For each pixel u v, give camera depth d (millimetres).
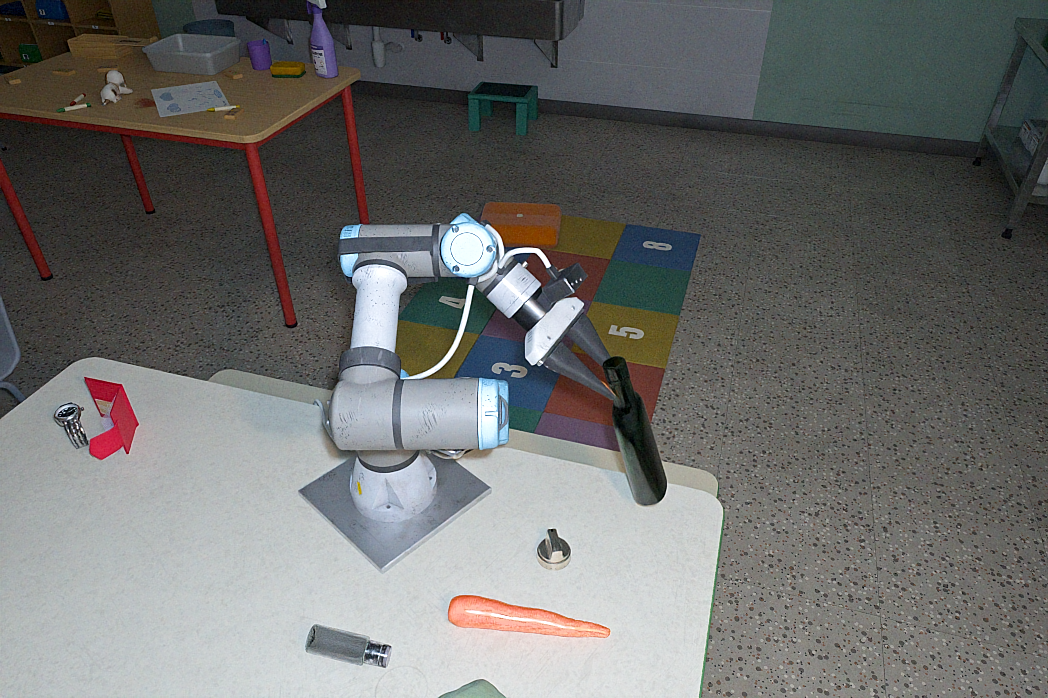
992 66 3576
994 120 3602
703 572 1023
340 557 1046
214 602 989
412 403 763
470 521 1096
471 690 868
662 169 3724
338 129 4179
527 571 1026
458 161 3814
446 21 3798
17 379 2417
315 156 3876
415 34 4277
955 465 2094
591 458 1576
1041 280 2875
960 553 1854
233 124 2258
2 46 4874
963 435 2191
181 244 3130
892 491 2018
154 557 1047
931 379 2398
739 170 3710
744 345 2548
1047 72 3523
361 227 881
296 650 933
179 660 923
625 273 2912
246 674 908
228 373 1810
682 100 4105
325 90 2510
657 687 893
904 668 1613
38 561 1042
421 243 865
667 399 2325
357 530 1068
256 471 1178
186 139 2311
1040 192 3035
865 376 2412
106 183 3618
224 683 899
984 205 3390
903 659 1630
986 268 2948
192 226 3258
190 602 989
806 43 3760
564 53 4152
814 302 2759
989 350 2520
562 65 4194
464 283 2857
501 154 3885
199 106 2386
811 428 2217
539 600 989
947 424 2229
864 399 2323
